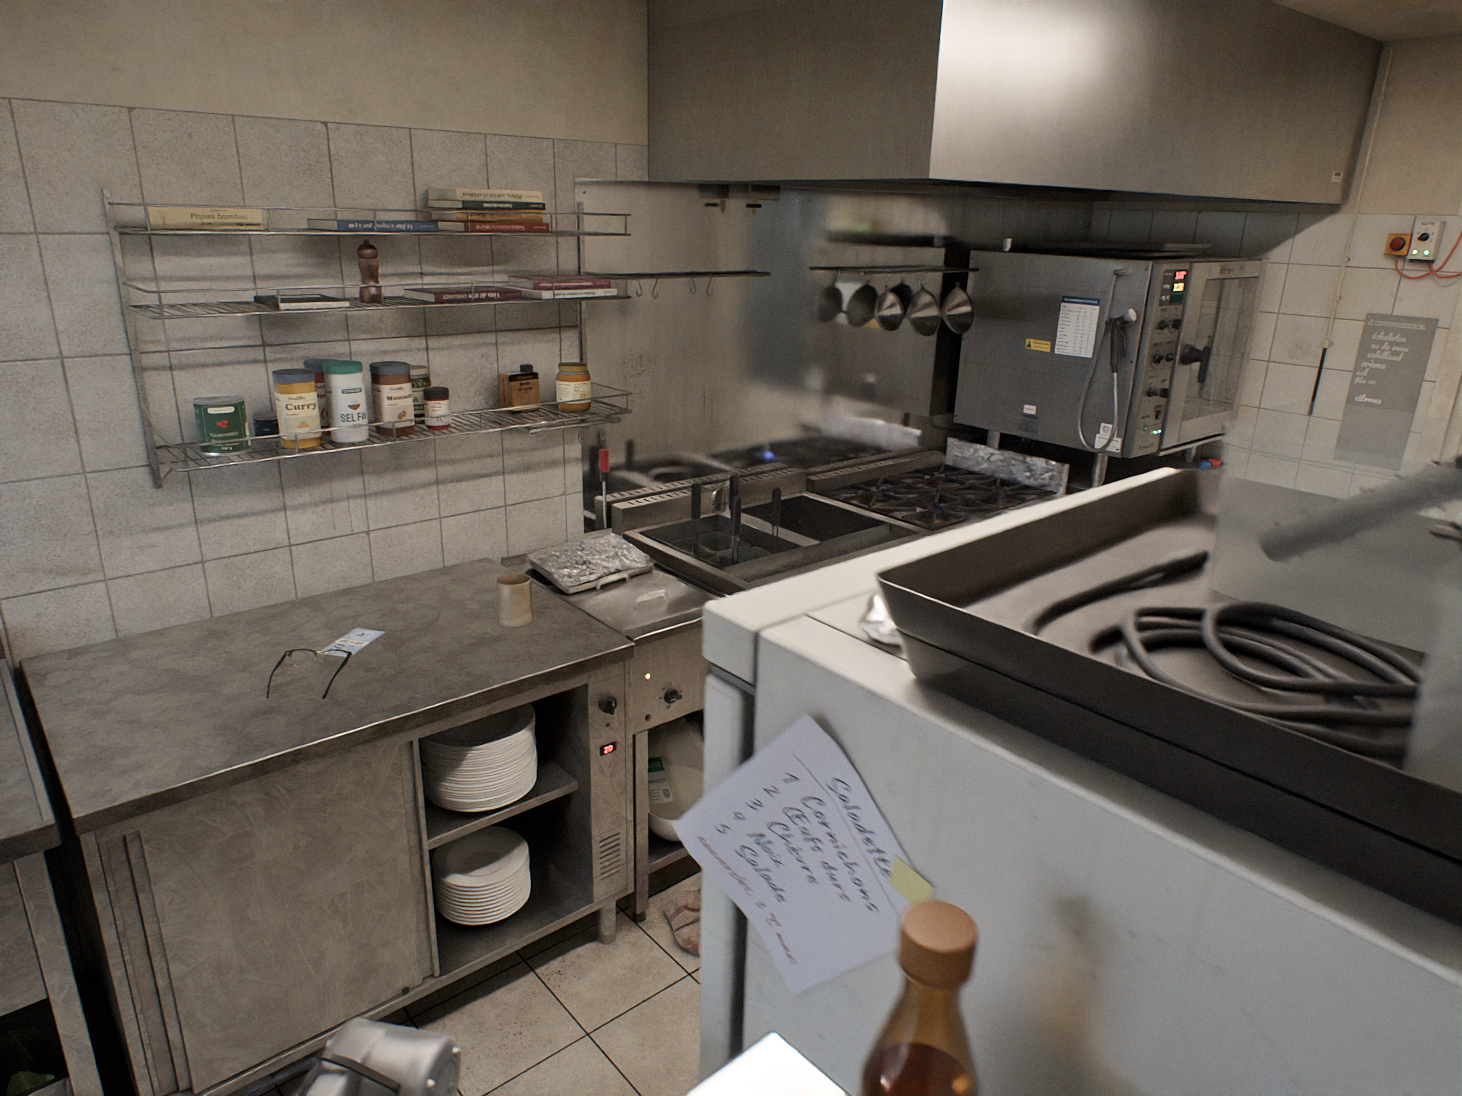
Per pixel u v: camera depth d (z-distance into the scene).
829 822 0.552
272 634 2.263
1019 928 0.461
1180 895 0.393
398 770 1.972
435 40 2.348
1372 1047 0.346
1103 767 0.438
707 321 3.108
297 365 2.342
